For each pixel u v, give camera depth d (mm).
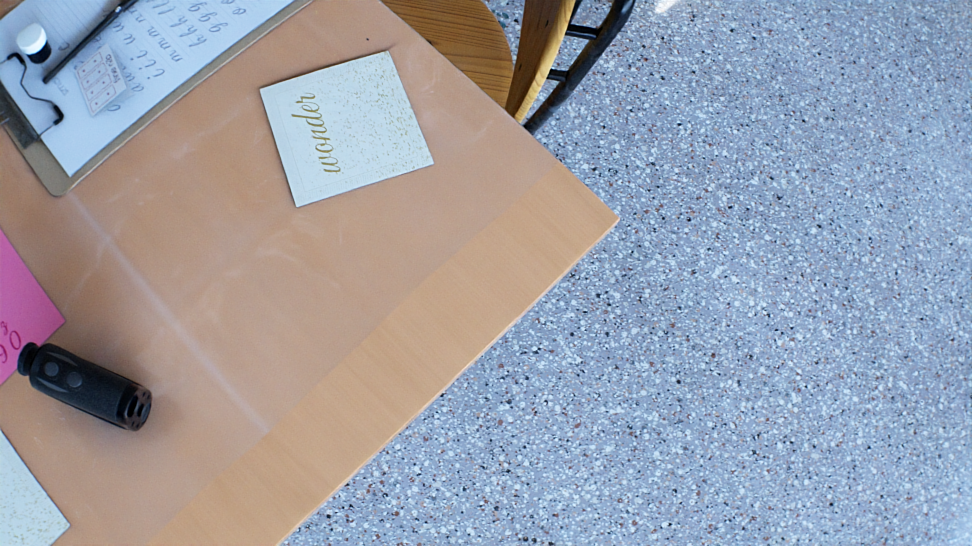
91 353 658
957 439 1509
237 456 647
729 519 1424
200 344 670
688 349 1509
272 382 667
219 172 715
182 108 730
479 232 721
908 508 1457
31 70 722
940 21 1841
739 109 1673
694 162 1623
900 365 1543
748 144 1650
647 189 1595
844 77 1736
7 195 689
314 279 695
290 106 738
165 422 648
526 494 1407
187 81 735
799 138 1670
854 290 1580
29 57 712
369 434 663
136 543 617
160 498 630
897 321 1571
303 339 680
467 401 1444
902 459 1486
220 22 754
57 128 707
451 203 727
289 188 717
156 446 642
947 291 1606
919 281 1604
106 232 689
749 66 1710
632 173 1602
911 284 1600
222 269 690
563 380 1471
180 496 632
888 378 1533
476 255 715
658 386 1484
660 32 1710
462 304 701
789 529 1427
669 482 1434
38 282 670
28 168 699
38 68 724
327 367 675
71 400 579
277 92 741
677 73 1683
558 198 738
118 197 699
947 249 1636
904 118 1725
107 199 698
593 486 1421
